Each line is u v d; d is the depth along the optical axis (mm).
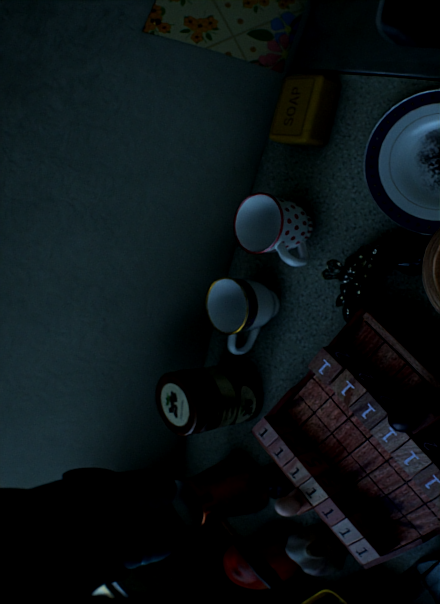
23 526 62
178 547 578
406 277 389
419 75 356
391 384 351
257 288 470
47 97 329
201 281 540
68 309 446
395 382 348
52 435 499
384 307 386
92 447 548
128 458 598
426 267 267
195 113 429
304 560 423
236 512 511
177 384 486
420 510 332
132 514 622
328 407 397
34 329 429
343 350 373
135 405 563
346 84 412
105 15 315
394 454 321
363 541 342
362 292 395
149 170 431
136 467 617
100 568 80
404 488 343
